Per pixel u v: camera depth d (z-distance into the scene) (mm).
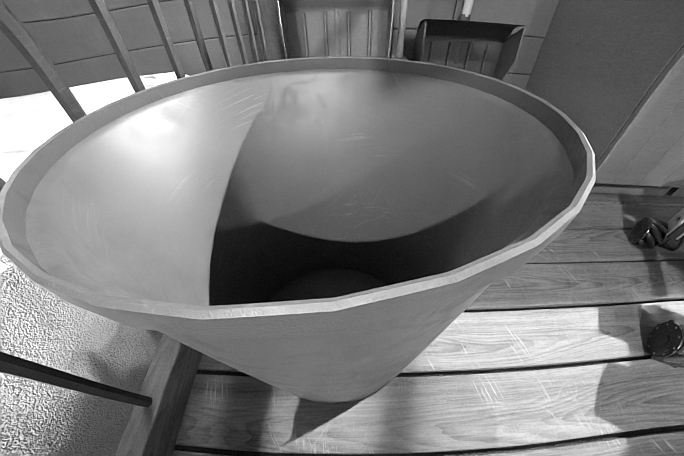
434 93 278
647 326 519
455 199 313
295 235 512
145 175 250
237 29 568
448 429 413
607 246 695
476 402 440
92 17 791
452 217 327
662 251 677
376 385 318
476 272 70
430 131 309
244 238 433
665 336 443
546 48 869
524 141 194
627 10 560
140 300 65
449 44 876
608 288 596
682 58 470
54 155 159
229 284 417
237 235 416
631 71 576
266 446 400
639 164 701
